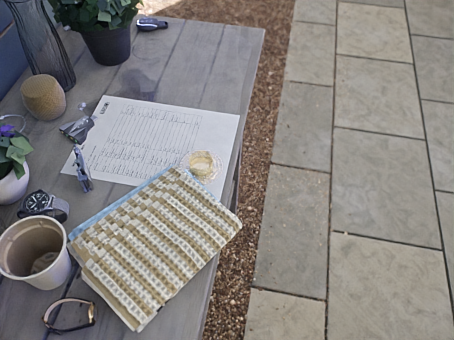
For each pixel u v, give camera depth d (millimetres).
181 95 823
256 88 2155
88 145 738
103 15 732
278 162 1840
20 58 861
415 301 1447
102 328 540
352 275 1507
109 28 770
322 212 1677
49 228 560
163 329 539
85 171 654
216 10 2622
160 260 552
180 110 795
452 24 2526
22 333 536
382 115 2028
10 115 784
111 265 550
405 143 1913
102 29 762
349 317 1412
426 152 1879
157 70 872
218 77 858
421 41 2417
